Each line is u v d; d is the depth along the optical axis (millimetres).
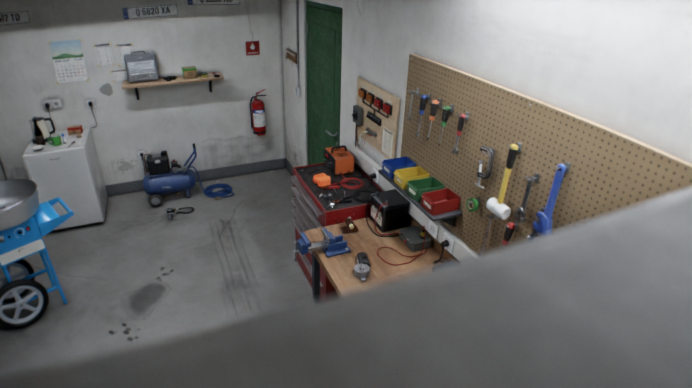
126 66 3952
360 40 2847
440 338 245
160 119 4460
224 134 4830
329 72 3514
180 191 4739
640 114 1193
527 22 1531
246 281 3440
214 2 4158
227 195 4690
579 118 1377
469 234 2059
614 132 1268
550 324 255
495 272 300
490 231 1908
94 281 3343
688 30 1015
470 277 295
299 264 3455
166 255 3699
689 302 270
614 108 1271
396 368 226
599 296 278
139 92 4250
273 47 4611
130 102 4256
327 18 3365
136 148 4488
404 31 2327
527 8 1517
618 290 283
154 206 4403
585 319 258
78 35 3781
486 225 1928
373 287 296
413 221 2577
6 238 2617
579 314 262
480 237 1982
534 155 1592
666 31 1071
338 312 262
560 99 1461
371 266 2243
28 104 3848
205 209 4413
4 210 2476
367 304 269
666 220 369
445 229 2219
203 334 252
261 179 5056
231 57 4477
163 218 4231
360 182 2952
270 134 5061
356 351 235
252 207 4479
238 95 4694
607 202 1326
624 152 1241
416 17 2195
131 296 3216
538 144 1564
